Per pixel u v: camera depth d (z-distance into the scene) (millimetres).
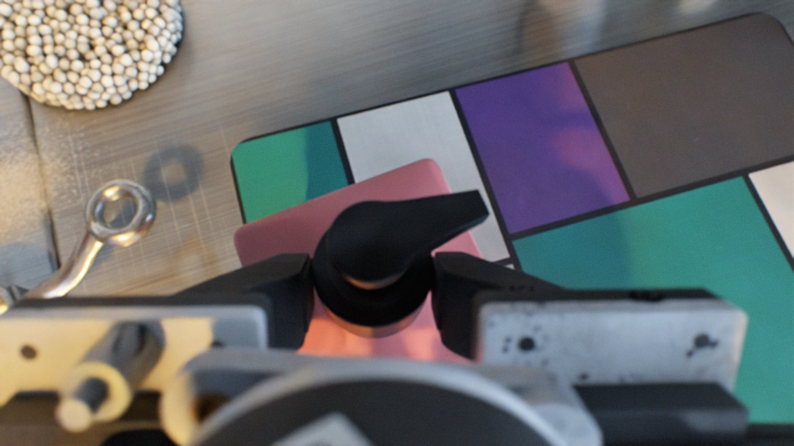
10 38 334
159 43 340
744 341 306
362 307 149
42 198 330
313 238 185
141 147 340
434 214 133
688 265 319
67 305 90
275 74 358
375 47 365
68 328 85
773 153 342
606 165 338
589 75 358
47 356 86
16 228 323
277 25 370
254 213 325
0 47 334
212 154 339
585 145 342
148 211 264
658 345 90
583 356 90
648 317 88
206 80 356
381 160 337
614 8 378
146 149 340
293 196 329
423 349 174
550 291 96
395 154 338
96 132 343
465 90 353
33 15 336
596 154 340
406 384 58
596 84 356
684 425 85
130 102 350
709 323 89
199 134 343
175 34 356
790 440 86
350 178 333
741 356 303
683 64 362
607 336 89
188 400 69
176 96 352
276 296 136
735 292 314
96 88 327
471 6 377
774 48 367
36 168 335
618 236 324
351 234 130
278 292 136
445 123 345
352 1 377
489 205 329
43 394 88
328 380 60
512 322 88
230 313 87
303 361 71
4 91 351
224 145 341
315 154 337
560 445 65
